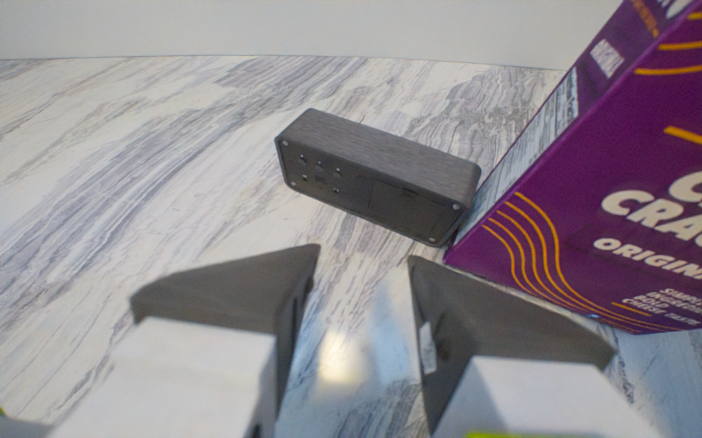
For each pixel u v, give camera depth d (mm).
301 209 238
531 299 202
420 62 412
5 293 180
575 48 402
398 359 174
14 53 363
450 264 209
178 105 317
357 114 322
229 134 290
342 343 178
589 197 109
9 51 360
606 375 172
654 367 176
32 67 359
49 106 307
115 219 222
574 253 138
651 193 95
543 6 349
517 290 206
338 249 218
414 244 224
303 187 240
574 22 367
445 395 51
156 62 376
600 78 87
